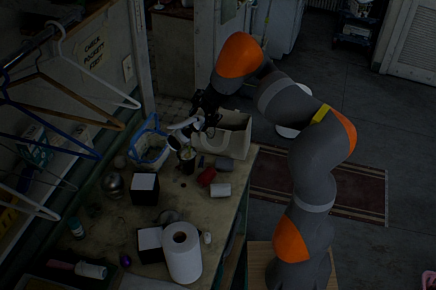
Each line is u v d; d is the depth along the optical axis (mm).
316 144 953
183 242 1156
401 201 3024
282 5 3664
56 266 1132
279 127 3203
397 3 3774
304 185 1022
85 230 1325
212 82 1140
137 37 1547
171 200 1518
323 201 1105
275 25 3828
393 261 2604
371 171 3186
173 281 1281
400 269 2569
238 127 1748
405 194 3089
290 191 2842
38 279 1020
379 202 2960
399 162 3352
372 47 4824
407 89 4269
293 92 1033
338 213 2795
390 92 4140
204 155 1732
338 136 989
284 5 3663
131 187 1405
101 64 1347
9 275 1029
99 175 1499
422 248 2737
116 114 1557
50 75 1063
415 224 2886
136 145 1568
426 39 4034
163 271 1297
